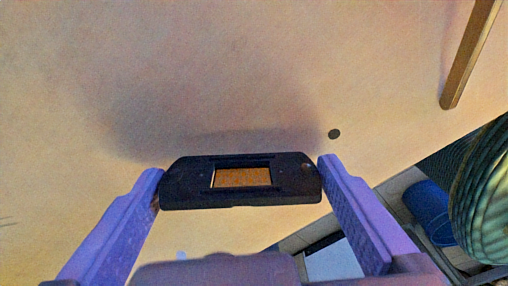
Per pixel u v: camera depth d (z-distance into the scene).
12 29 0.105
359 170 0.163
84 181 0.157
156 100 0.127
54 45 0.109
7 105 0.125
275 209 0.183
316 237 1.621
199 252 0.211
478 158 0.300
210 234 0.197
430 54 0.120
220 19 0.106
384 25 0.111
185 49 0.113
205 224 0.189
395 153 0.156
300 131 0.142
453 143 0.453
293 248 1.686
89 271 0.075
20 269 0.214
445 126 0.145
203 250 0.210
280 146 0.148
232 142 0.145
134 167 0.152
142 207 0.107
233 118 0.135
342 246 1.464
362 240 0.084
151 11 0.103
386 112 0.138
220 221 0.188
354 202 0.095
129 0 0.100
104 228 0.091
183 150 0.147
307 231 1.577
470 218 0.341
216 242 0.204
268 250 1.049
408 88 0.130
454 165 0.453
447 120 0.143
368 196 0.097
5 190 0.159
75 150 0.143
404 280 0.054
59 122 0.132
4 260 0.205
